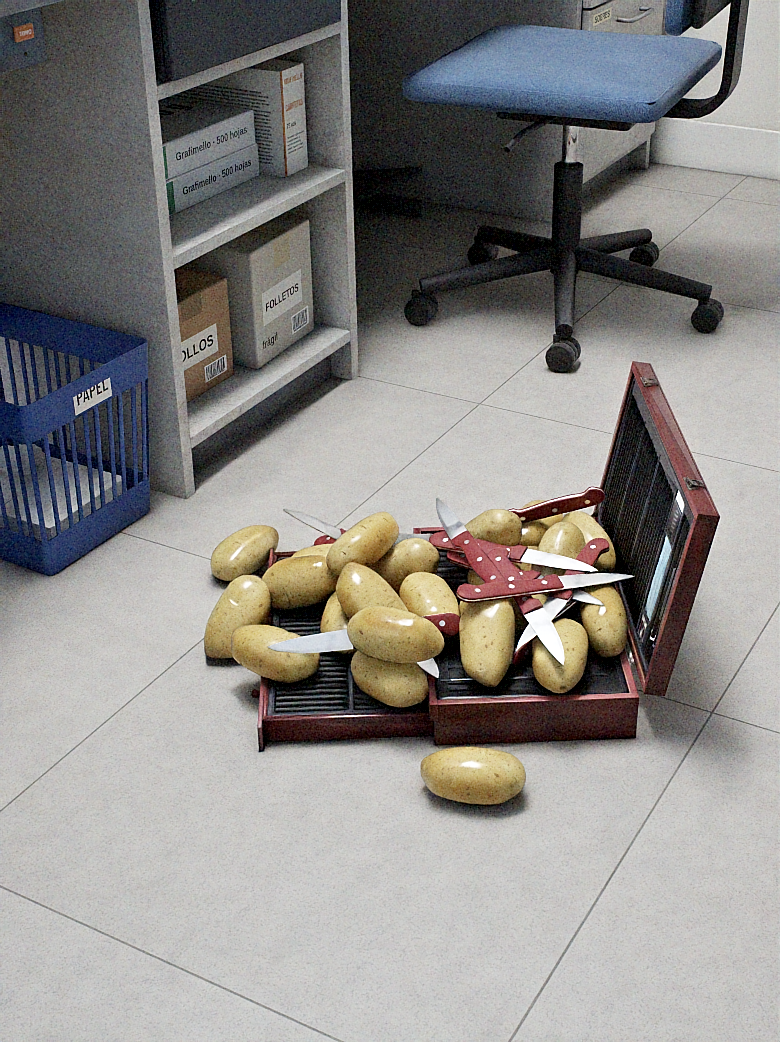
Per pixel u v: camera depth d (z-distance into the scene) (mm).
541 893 1441
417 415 2361
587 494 1827
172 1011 1320
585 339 2618
